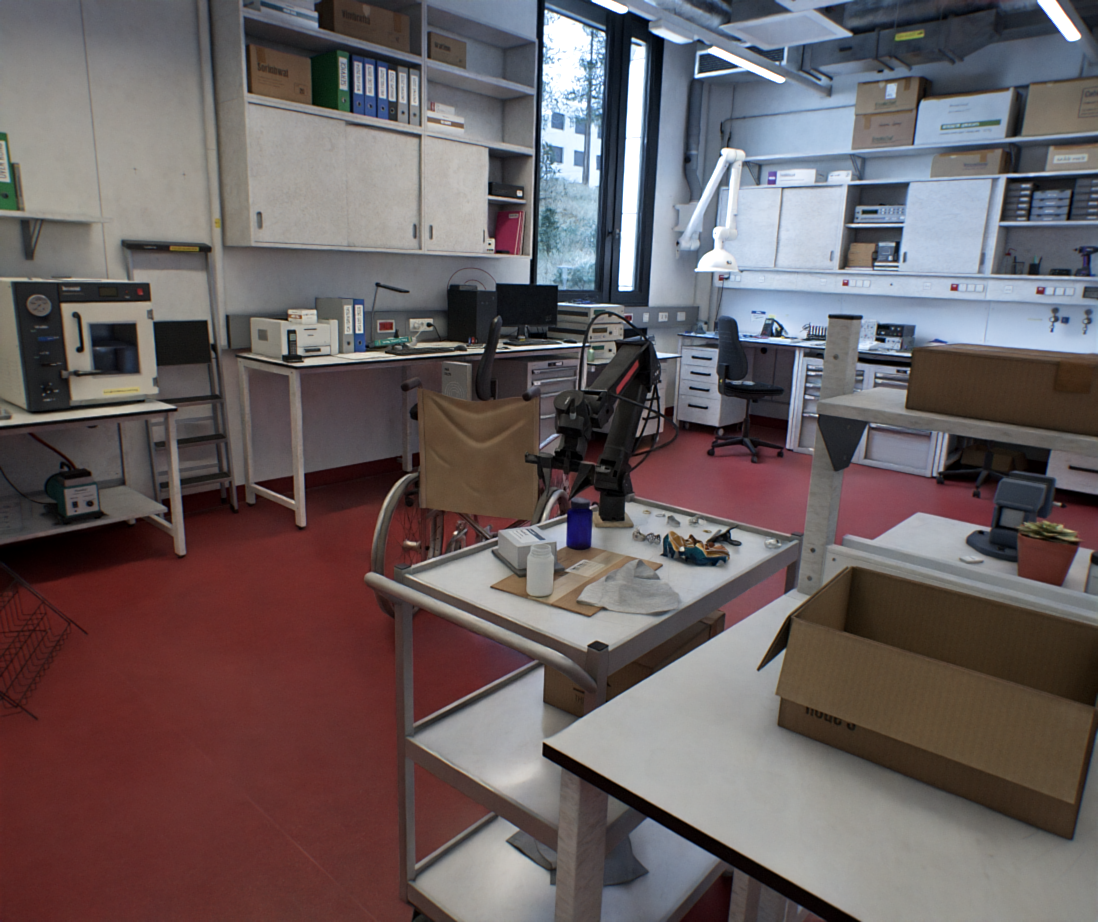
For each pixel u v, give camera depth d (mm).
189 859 1890
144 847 1924
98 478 4045
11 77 3528
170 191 4115
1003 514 1559
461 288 5419
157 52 3946
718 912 1786
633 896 1602
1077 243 5739
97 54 3756
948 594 983
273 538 4126
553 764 1475
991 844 739
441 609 1247
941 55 5563
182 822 2014
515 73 5534
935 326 6402
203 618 3173
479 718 1620
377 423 5389
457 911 1549
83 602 3278
